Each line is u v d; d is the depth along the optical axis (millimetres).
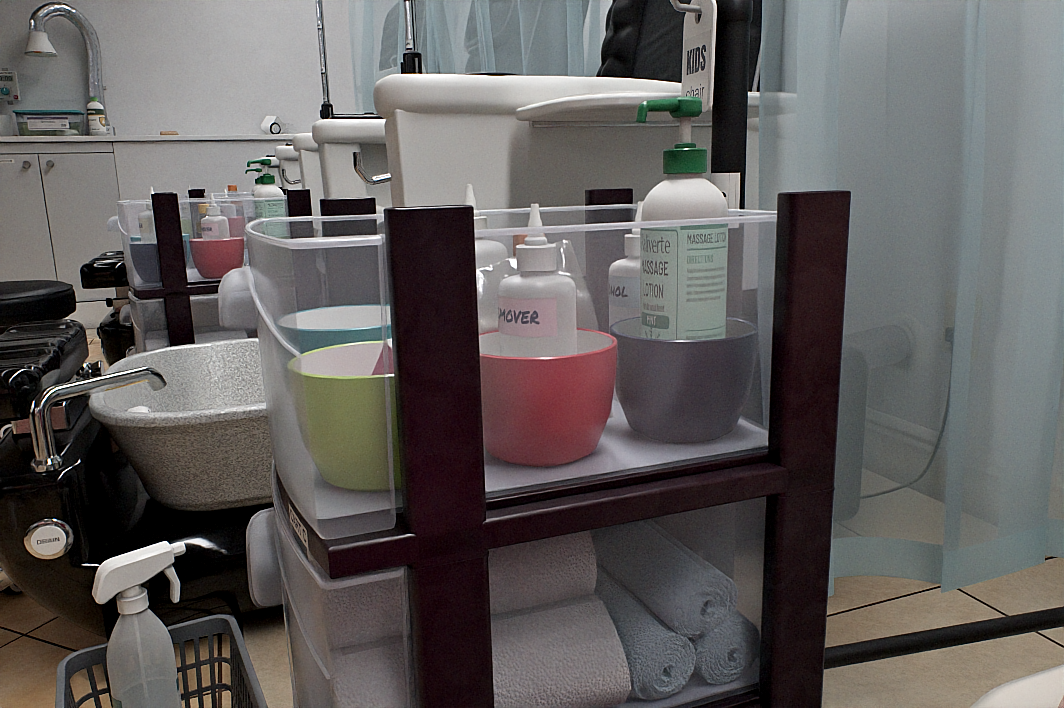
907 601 1253
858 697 1029
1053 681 455
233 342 1518
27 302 2185
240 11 4074
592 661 567
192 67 4046
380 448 492
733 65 717
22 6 3752
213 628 992
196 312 2145
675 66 1411
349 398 480
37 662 1153
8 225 3677
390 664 536
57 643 1202
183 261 1628
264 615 1263
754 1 1216
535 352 621
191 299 2118
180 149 3866
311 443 505
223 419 1057
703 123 1054
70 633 1226
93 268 2052
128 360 1379
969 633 925
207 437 1072
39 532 990
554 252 548
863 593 1279
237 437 1087
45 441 992
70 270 3800
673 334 579
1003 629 935
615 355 552
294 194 1693
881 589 1290
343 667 531
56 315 2266
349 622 542
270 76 4181
